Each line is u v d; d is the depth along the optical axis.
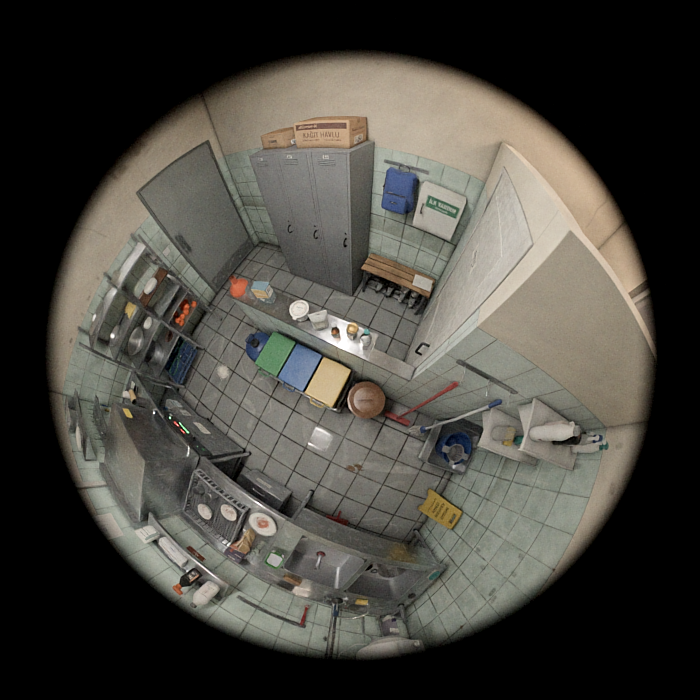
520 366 0.553
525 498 0.757
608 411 0.319
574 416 0.535
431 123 0.637
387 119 0.726
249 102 0.590
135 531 0.359
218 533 0.972
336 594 0.823
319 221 1.579
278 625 0.348
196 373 2.298
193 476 1.061
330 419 2.143
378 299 2.553
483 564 0.623
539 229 0.247
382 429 2.103
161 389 2.146
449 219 1.263
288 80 0.412
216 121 0.738
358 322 2.463
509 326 0.446
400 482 1.920
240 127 0.892
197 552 0.672
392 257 2.181
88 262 0.522
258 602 0.503
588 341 0.266
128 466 0.596
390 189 1.248
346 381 1.661
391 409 2.164
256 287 1.280
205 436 1.585
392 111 0.642
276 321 1.545
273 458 2.010
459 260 1.220
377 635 0.391
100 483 0.397
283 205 1.512
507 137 0.435
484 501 1.142
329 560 1.208
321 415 2.156
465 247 1.112
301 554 1.209
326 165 0.997
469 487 1.464
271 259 2.808
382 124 0.784
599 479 0.279
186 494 1.046
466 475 1.636
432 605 0.577
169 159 0.720
